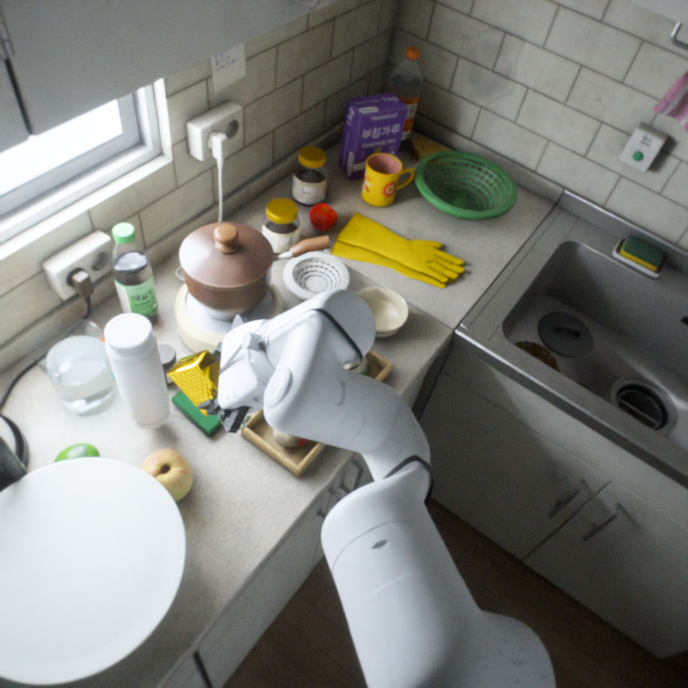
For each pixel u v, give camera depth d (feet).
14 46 1.466
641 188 4.656
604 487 4.327
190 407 3.388
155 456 2.990
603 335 5.155
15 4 1.411
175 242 4.131
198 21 1.918
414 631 1.147
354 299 1.900
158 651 2.658
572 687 5.308
